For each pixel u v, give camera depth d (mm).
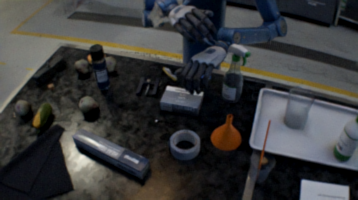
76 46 1696
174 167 1119
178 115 1305
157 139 1214
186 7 1158
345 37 3351
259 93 1398
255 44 3150
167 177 1089
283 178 1071
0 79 2817
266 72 2819
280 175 1081
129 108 1337
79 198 1021
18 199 993
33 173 1075
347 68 2913
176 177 1089
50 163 1120
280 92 1360
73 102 1367
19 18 3787
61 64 1551
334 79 2757
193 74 1194
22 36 3408
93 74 1508
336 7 3532
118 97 1387
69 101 1372
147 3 1646
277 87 1427
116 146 1120
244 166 1117
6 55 3130
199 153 1163
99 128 1255
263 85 1437
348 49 3157
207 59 1193
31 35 3406
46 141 1188
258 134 1219
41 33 3421
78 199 1017
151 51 3064
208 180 1078
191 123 1272
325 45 3187
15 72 2888
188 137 1193
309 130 1227
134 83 1454
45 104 1276
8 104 1363
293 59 2974
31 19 3721
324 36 3330
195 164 1128
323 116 1283
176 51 3058
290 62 2936
